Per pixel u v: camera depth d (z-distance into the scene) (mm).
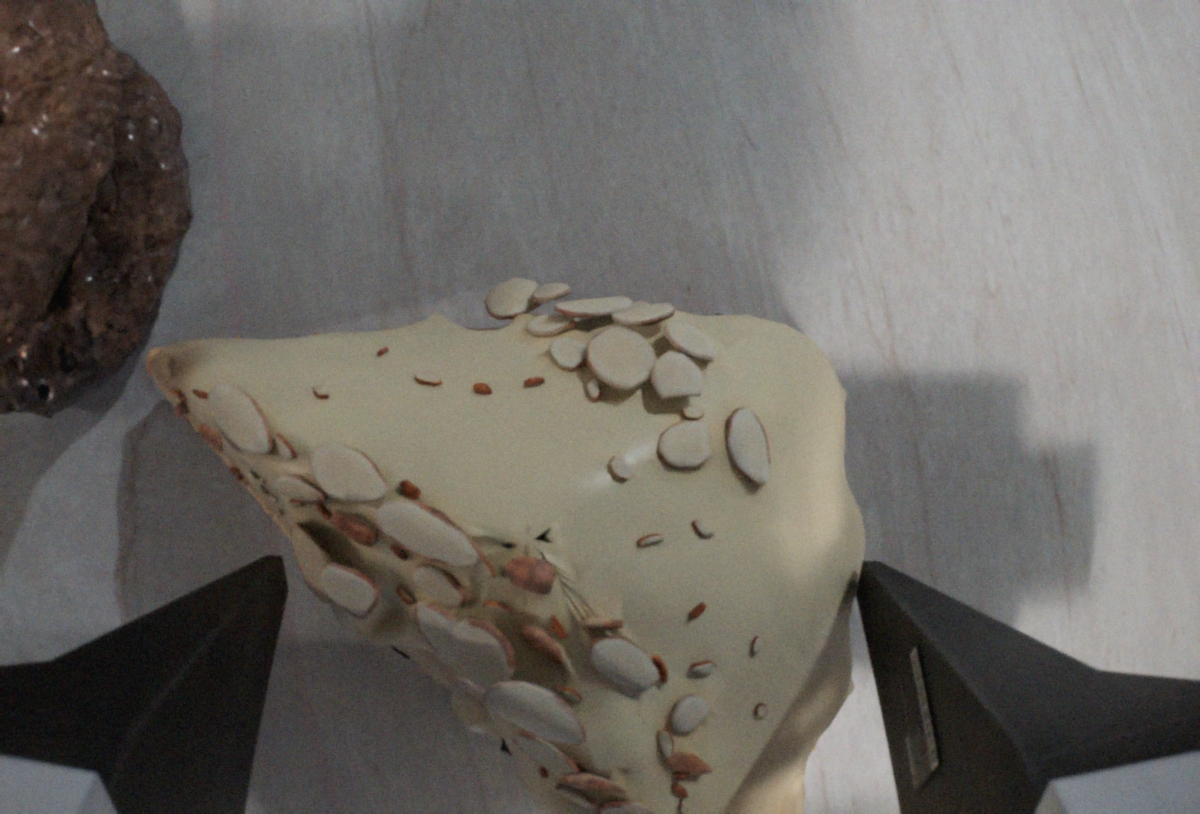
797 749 128
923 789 100
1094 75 159
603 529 106
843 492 132
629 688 109
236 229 157
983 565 153
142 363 155
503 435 110
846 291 156
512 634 107
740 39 159
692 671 112
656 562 109
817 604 124
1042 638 153
